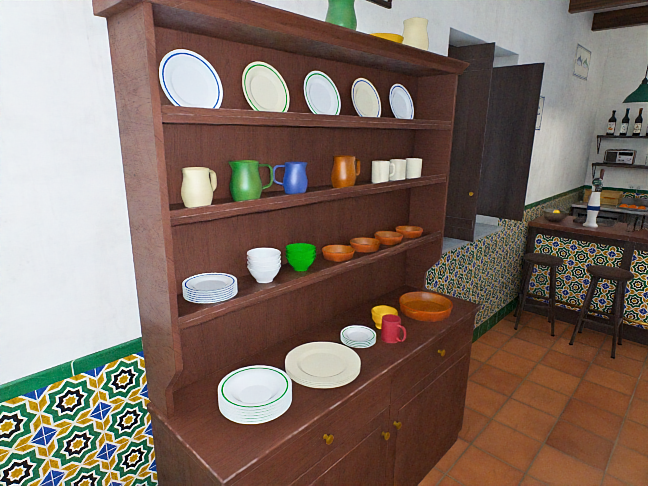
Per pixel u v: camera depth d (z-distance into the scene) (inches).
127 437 52.71
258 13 43.60
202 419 49.82
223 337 59.73
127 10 38.27
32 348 43.33
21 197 40.18
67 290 44.73
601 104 202.77
